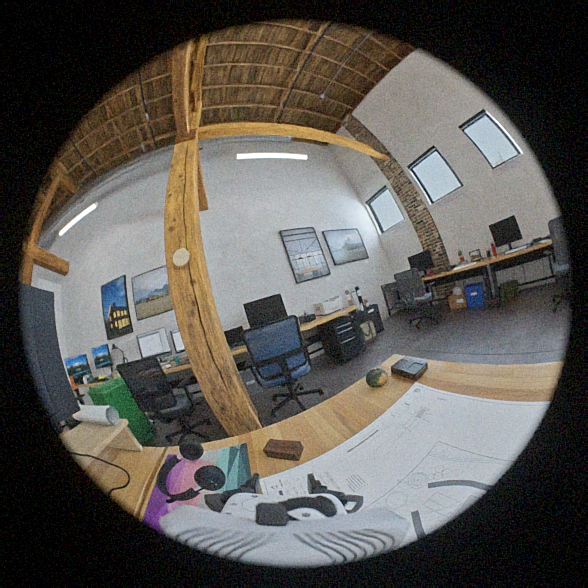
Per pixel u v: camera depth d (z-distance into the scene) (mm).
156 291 2081
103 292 1609
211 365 922
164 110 1088
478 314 1375
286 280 2862
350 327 2200
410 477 89
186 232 988
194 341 913
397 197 2920
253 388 1920
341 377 1772
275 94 1844
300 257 2972
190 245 988
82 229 1335
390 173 2695
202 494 104
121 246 1876
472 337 1088
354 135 2895
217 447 276
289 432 324
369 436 227
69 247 1110
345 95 1941
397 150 2255
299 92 1772
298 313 2837
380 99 1572
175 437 962
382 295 3572
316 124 3166
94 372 1227
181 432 960
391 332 2550
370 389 406
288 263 2925
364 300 3047
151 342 1678
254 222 2839
